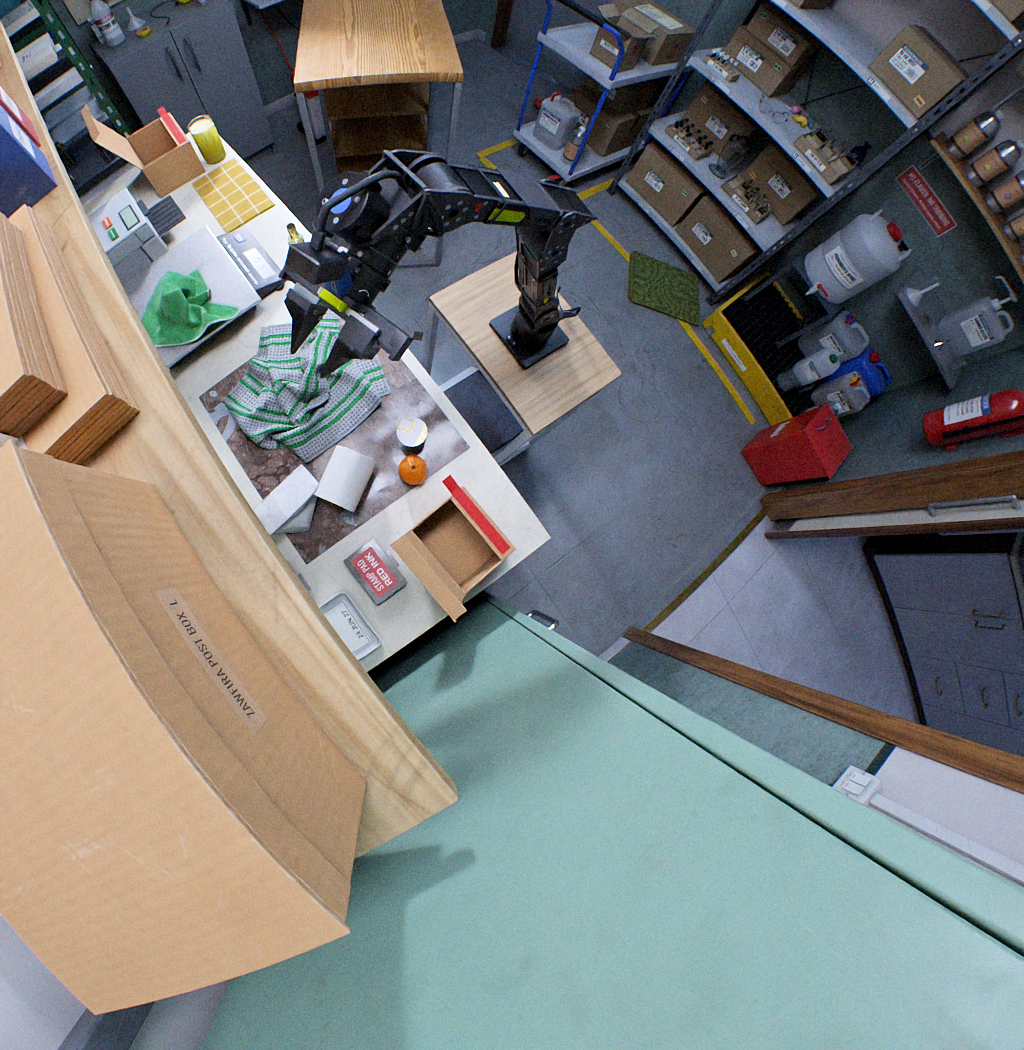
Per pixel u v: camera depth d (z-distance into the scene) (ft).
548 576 5.604
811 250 4.390
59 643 0.434
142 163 2.920
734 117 3.883
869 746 1.682
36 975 0.433
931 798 1.116
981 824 0.795
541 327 2.655
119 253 2.538
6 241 0.714
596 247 6.082
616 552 5.634
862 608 5.531
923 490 2.944
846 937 0.232
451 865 0.852
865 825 0.331
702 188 4.865
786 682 2.692
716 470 5.747
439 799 0.819
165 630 0.586
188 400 2.785
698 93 4.024
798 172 3.690
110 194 2.983
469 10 5.857
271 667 0.830
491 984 0.484
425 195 1.013
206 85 4.317
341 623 2.633
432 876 0.847
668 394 5.850
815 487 4.639
